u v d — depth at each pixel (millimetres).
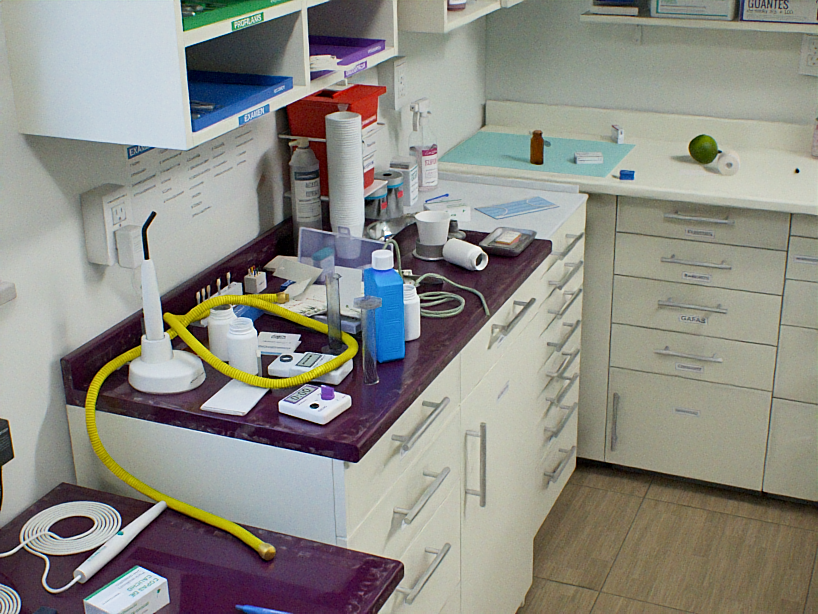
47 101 1682
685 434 3182
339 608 1588
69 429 1924
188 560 1696
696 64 3235
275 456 1750
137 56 1595
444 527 2151
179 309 2106
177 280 2152
